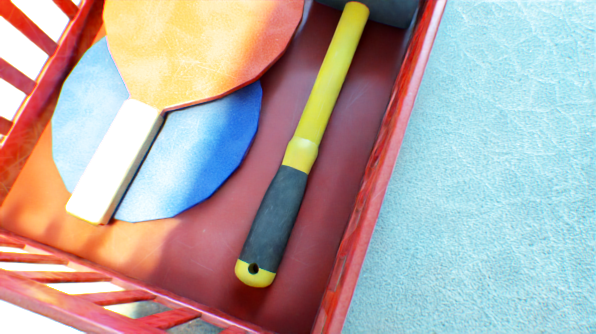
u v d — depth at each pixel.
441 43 0.406
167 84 0.362
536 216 0.363
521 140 0.380
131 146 0.343
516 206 0.365
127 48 0.370
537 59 0.401
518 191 0.368
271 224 0.329
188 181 0.356
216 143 0.363
